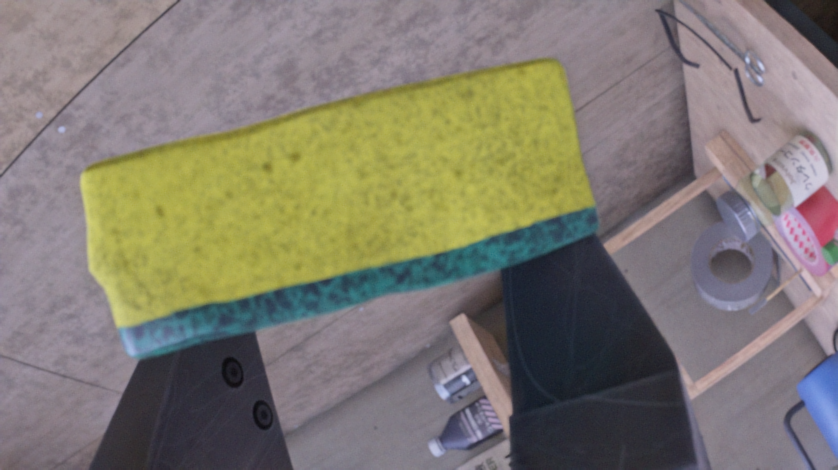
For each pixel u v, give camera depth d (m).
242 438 0.152
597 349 0.089
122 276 0.072
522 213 0.080
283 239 0.075
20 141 0.533
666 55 0.852
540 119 0.080
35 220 0.613
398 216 0.078
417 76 0.697
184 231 0.073
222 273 0.074
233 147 0.074
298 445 1.323
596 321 0.092
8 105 0.499
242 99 0.621
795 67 0.552
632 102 0.907
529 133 0.080
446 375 1.109
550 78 0.080
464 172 0.078
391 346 1.203
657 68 0.867
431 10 0.632
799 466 0.883
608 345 0.088
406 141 0.077
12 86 0.487
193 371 0.145
